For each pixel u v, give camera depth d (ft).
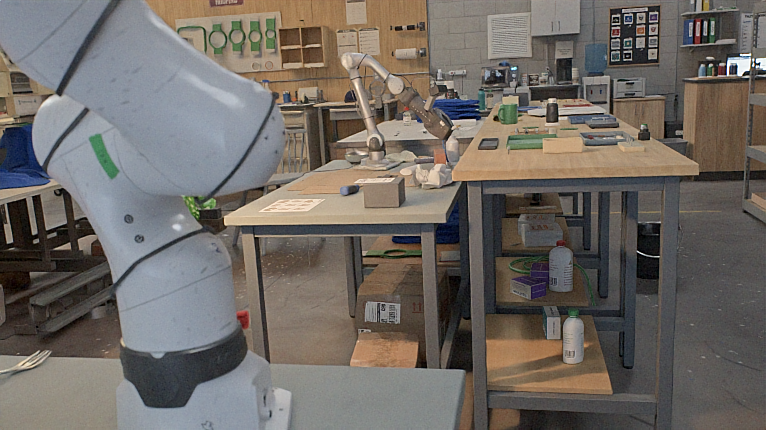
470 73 30.443
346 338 10.434
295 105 22.407
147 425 2.163
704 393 8.121
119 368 3.166
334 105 22.657
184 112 1.848
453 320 9.032
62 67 1.719
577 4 27.995
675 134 28.149
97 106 1.797
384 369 2.996
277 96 2.002
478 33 30.011
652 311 10.829
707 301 11.129
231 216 6.920
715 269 12.753
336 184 8.479
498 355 7.741
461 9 29.932
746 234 15.069
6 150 13.349
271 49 24.458
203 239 2.186
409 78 24.017
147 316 2.082
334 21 24.088
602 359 7.486
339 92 24.601
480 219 6.550
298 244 16.455
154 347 2.101
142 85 1.799
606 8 28.809
